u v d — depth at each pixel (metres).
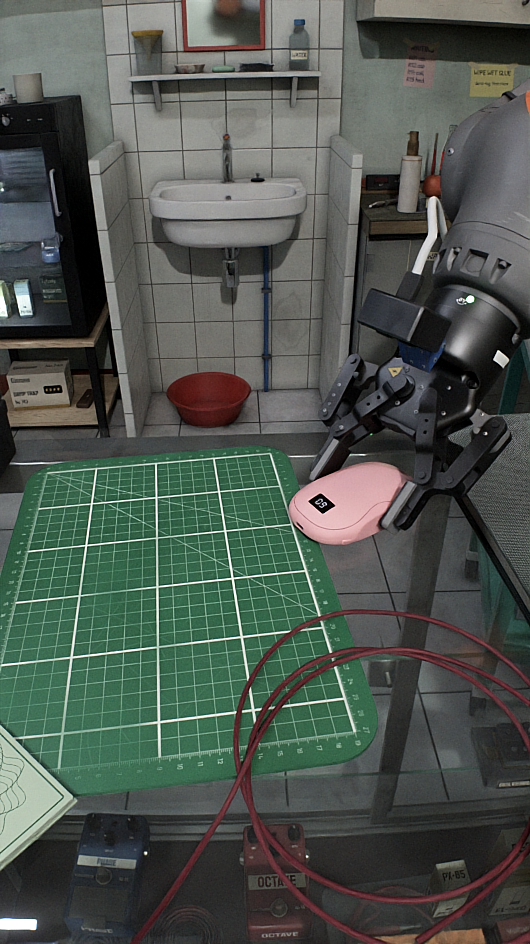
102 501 0.501
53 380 2.285
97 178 1.788
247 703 0.345
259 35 1.981
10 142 1.780
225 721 0.336
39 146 1.789
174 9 1.945
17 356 2.517
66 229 1.914
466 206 0.463
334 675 0.359
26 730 0.333
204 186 2.134
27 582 0.426
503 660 0.366
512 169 0.434
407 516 0.442
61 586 0.423
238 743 0.322
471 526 0.470
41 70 2.032
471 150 0.477
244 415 2.479
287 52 2.020
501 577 0.424
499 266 0.432
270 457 0.551
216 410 2.321
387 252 1.814
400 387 0.465
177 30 1.978
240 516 0.482
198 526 0.472
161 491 0.511
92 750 0.323
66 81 2.054
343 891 0.263
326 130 2.150
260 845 0.281
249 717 0.338
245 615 0.398
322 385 2.530
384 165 2.220
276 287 2.432
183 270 2.390
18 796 0.293
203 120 2.126
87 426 2.427
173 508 0.492
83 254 2.057
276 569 0.432
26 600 0.413
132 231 2.297
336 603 0.405
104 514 0.487
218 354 2.572
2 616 0.401
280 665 0.365
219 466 0.540
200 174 2.216
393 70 2.059
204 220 1.933
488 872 0.266
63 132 1.838
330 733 0.329
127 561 0.442
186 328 2.511
